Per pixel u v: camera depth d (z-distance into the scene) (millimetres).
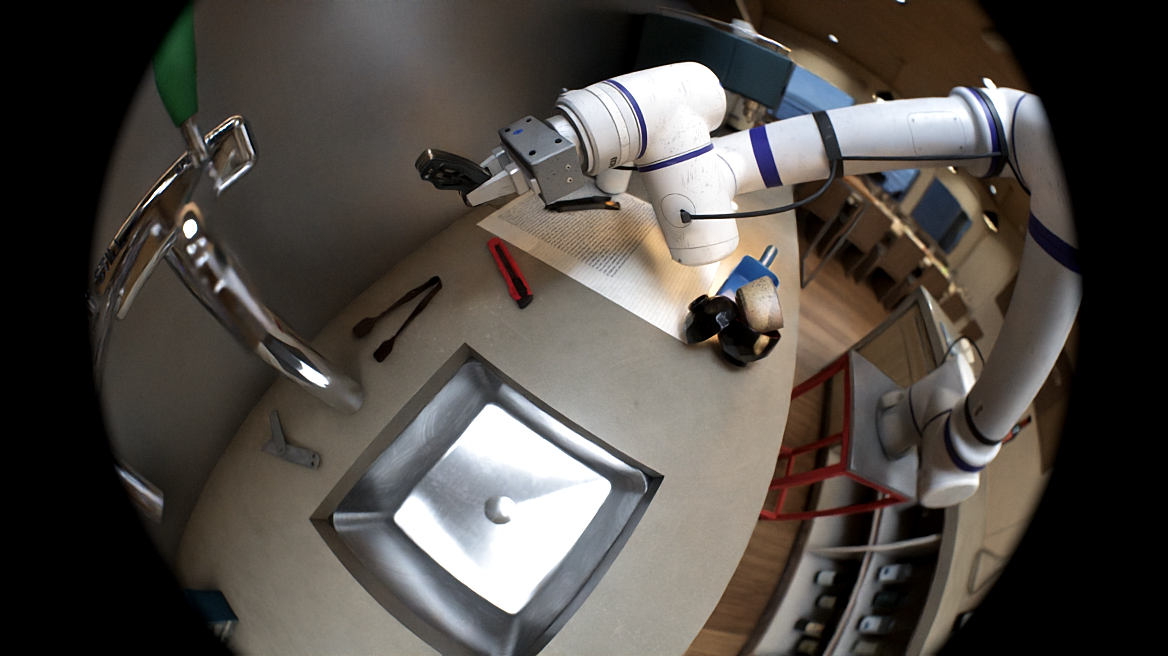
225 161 52
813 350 1567
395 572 208
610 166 275
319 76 148
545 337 373
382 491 300
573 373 347
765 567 754
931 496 158
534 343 366
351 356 308
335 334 321
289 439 213
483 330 367
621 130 237
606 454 335
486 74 347
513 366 342
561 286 429
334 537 176
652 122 242
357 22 137
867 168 222
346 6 110
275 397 237
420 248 444
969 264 1725
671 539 232
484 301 395
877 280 2197
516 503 414
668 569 209
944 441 176
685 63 245
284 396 243
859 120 193
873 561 354
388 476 304
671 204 304
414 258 429
